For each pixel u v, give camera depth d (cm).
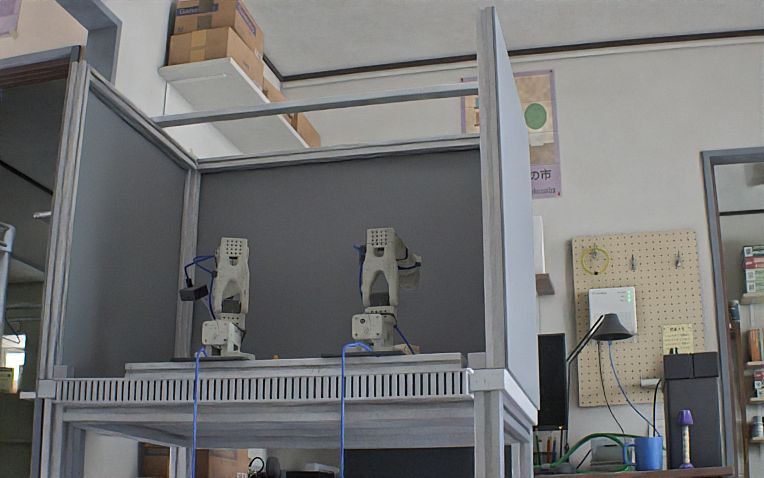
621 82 355.3
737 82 343.6
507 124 175.9
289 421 158.7
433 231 224.7
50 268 177.1
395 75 379.5
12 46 272.1
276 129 326.4
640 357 323.5
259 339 227.5
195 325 232.5
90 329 191.1
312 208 233.8
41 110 420.7
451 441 204.7
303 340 224.8
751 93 341.1
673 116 346.4
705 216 333.1
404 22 349.4
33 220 506.5
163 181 229.1
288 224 234.1
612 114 352.7
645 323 326.3
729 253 549.6
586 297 334.2
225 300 179.7
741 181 505.8
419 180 229.2
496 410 151.0
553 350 314.0
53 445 168.8
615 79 356.2
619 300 326.8
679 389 266.1
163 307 224.7
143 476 253.4
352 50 370.6
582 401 324.4
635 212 340.2
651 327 325.4
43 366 171.6
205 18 289.2
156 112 282.4
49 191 521.7
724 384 314.4
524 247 192.9
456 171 227.6
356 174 233.5
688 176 338.8
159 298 223.0
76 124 185.1
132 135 214.7
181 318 231.3
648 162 344.1
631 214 340.4
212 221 239.4
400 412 154.6
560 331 335.2
